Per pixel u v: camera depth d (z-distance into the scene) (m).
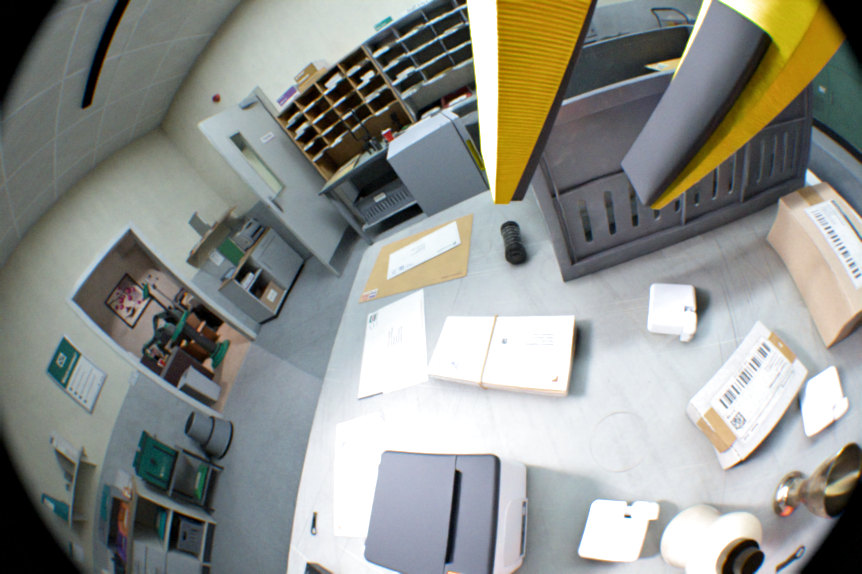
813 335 0.125
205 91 2.035
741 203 0.277
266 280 3.148
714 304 0.264
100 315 2.595
